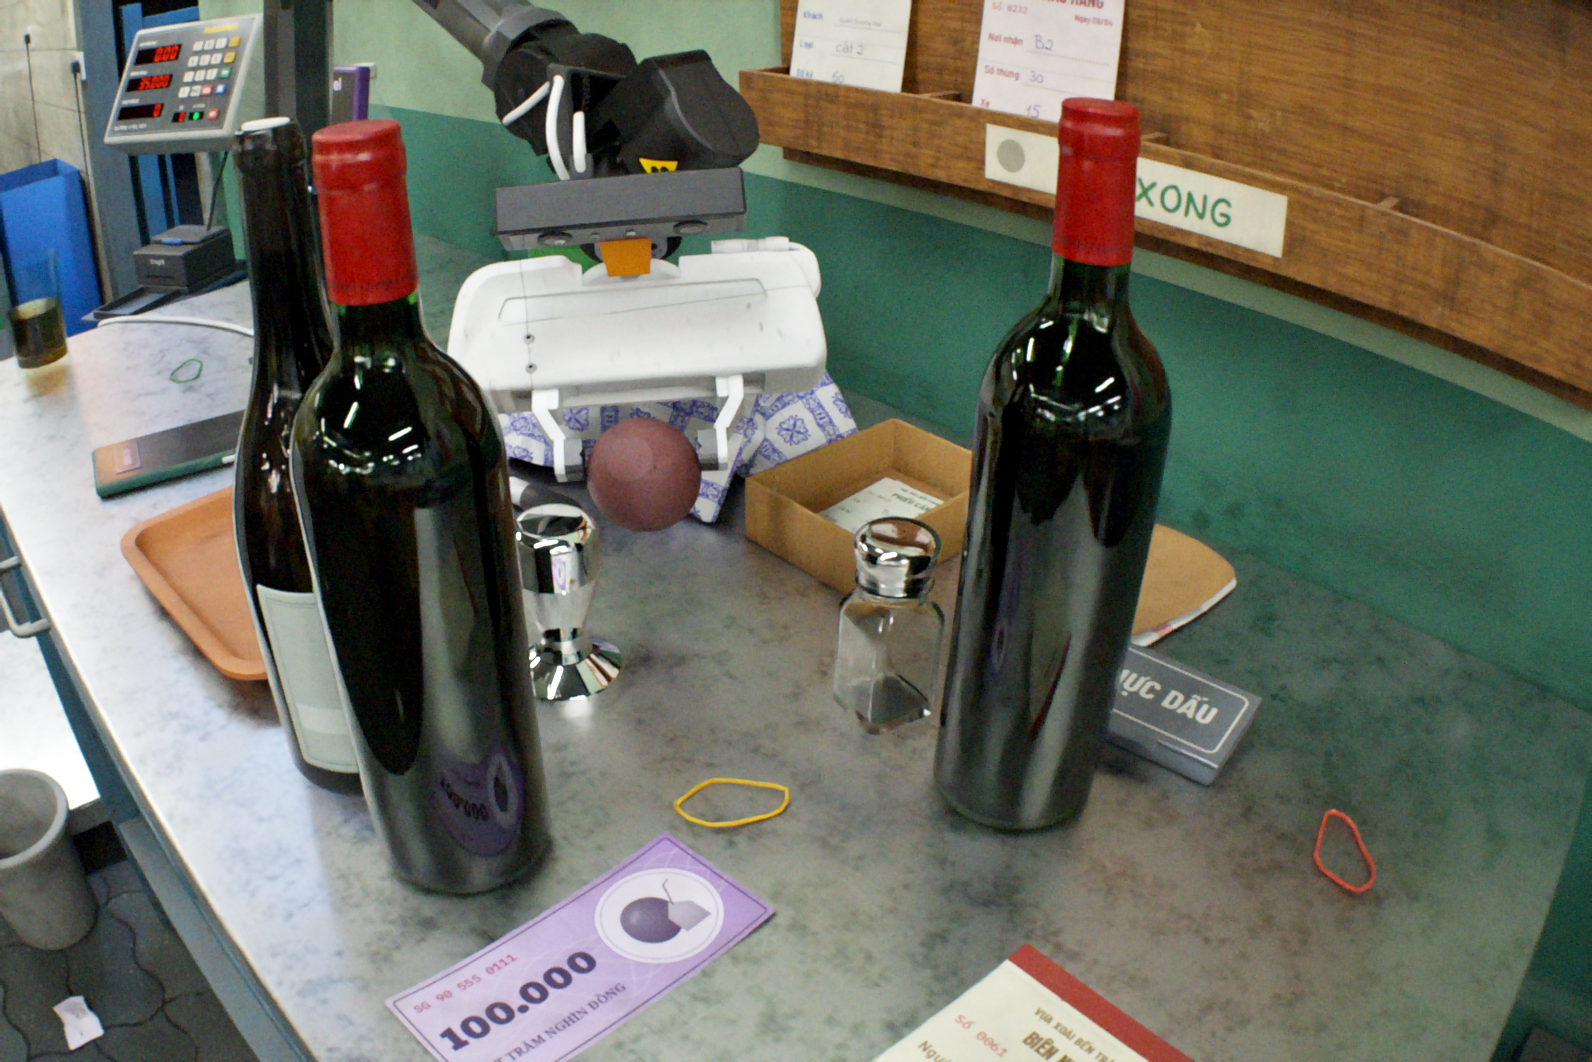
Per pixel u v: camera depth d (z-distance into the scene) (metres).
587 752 0.524
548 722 0.544
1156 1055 0.336
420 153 1.300
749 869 0.453
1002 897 0.426
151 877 1.184
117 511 0.747
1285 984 0.356
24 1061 1.096
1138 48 0.591
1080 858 0.440
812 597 0.631
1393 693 0.504
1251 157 0.559
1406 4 0.443
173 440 0.823
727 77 0.882
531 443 0.764
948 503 0.639
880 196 0.806
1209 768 0.463
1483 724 0.466
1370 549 0.577
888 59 0.720
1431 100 0.453
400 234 0.346
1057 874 0.433
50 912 1.248
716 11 0.865
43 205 2.997
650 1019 0.384
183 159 6.329
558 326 0.613
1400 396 0.536
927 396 0.833
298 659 0.456
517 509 0.733
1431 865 0.391
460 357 0.608
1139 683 0.518
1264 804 0.451
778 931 0.421
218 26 1.437
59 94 3.165
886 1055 0.356
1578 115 0.378
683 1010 0.387
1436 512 0.533
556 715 0.545
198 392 0.932
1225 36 0.542
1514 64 0.401
